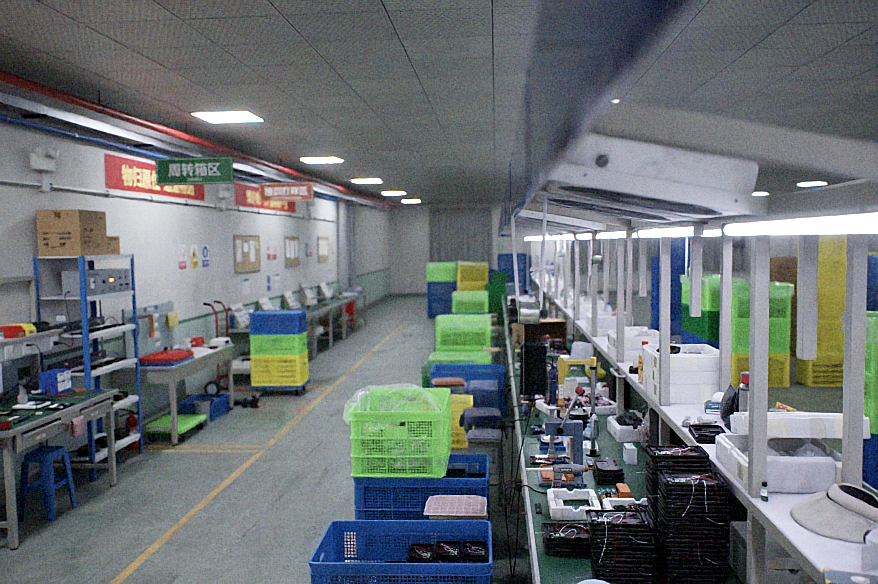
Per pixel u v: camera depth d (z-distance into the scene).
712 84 6.563
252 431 7.538
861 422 2.118
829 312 9.573
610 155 1.659
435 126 8.689
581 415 4.360
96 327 6.363
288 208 13.210
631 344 4.586
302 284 13.986
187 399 8.174
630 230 3.443
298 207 13.897
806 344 2.113
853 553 1.771
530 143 0.936
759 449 2.144
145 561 4.472
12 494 4.647
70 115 6.149
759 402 2.134
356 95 6.770
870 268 10.203
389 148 10.656
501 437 5.304
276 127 8.560
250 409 8.545
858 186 1.230
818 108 7.905
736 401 2.748
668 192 1.652
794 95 7.146
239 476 6.081
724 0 4.232
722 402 3.060
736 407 2.991
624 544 2.396
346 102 7.110
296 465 6.356
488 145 10.511
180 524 5.054
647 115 0.935
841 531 1.862
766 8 4.395
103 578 4.252
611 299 23.055
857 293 2.093
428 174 14.895
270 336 9.189
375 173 14.482
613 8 0.277
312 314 11.957
